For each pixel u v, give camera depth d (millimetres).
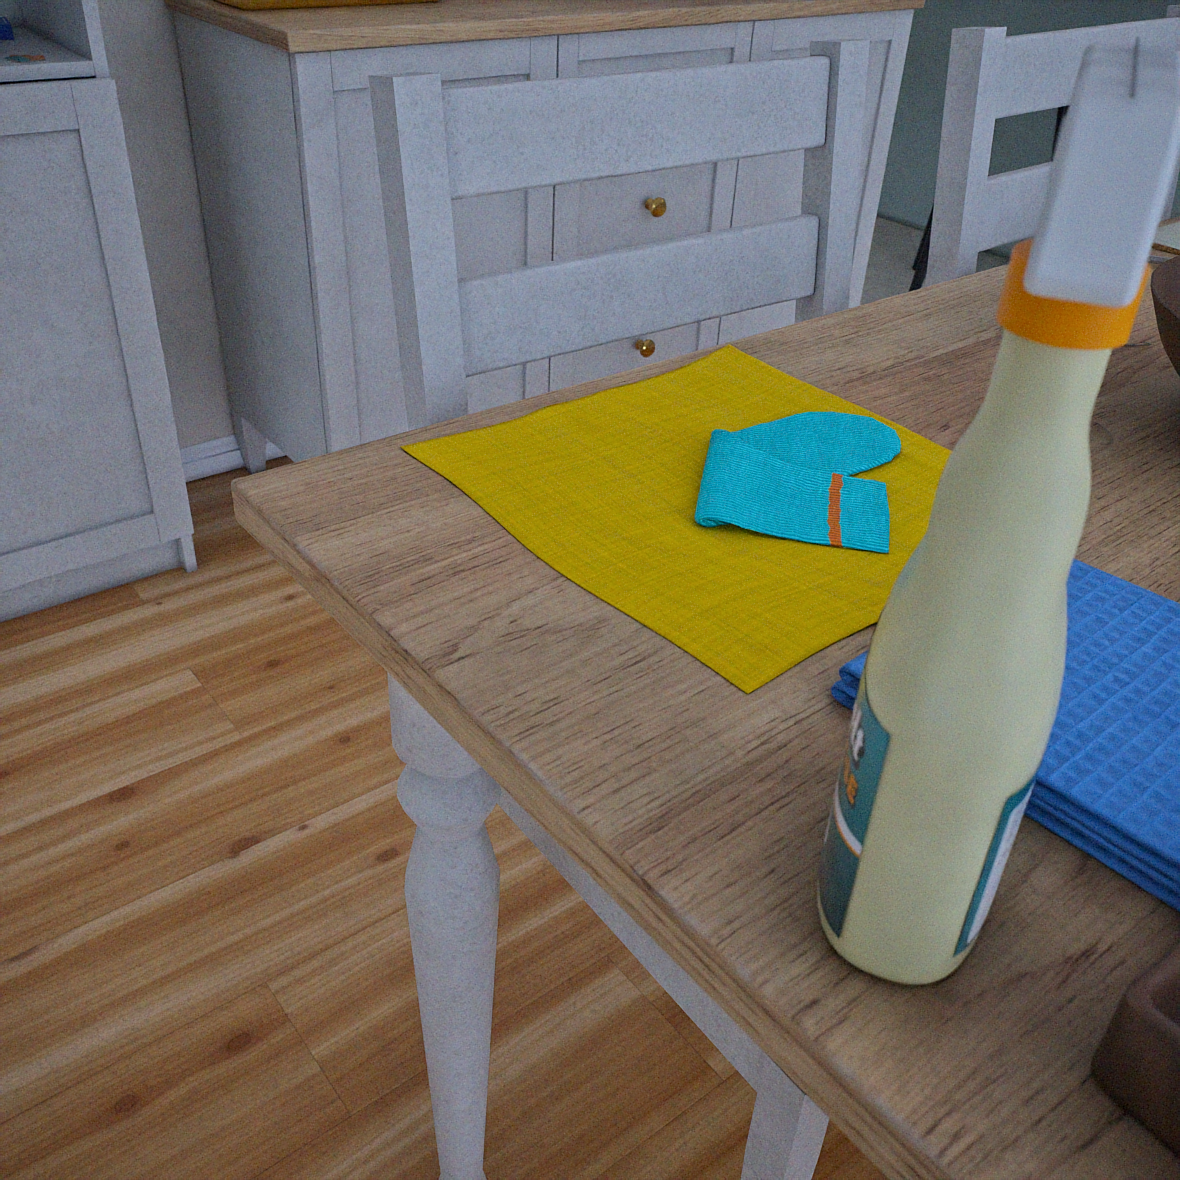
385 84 728
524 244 1868
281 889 1347
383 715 1614
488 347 843
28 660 1680
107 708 1600
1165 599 535
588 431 702
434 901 763
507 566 572
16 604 1755
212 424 2121
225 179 1797
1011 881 414
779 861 417
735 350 820
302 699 1635
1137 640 505
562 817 442
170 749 1536
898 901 350
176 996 1221
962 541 312
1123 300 254
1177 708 466
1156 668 488
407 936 1299
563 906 1345
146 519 1774
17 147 1436
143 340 1640
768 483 639
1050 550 307
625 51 1807
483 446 677
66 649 1705
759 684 501
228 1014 1205
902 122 3661
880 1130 342
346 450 668
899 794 330
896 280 3306
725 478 633
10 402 1574
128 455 1716
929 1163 328
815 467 666
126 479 1732
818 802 443
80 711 1592
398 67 1586
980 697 311
